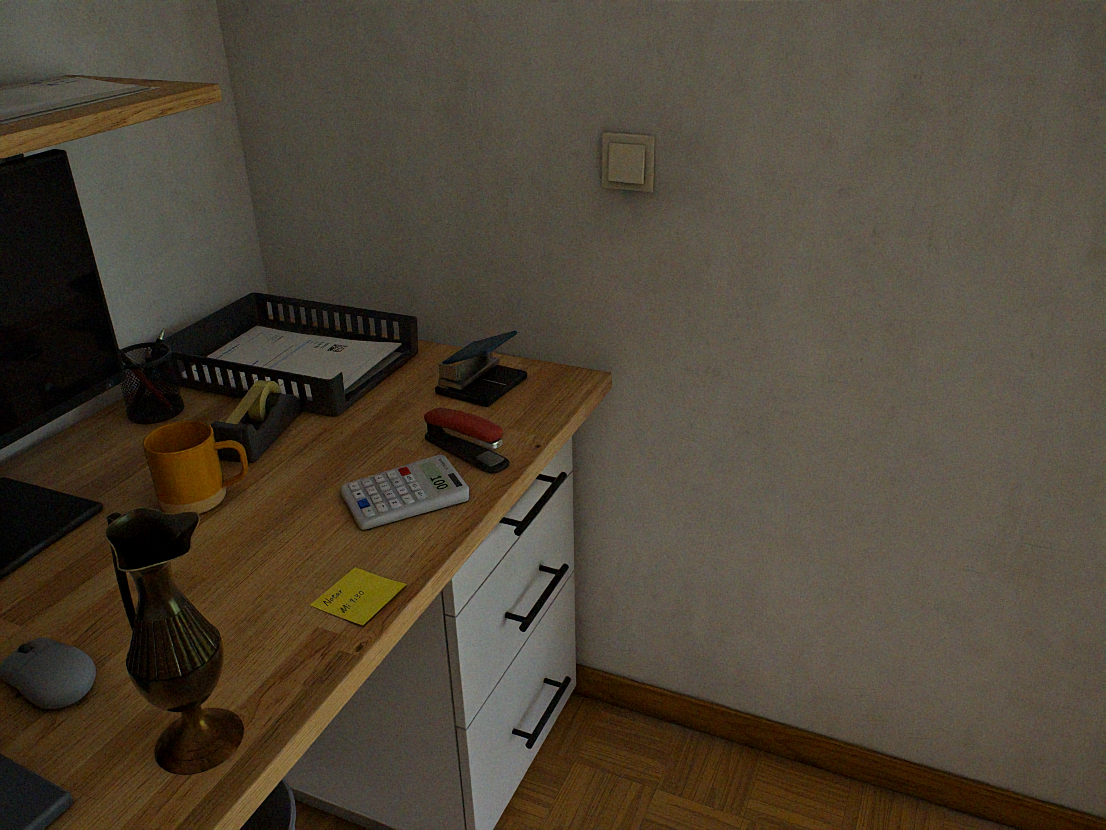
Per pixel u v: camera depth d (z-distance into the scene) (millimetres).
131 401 1478
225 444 1187
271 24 1522
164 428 1205
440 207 1547
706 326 1448
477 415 1411
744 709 1768
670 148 1346
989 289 1255
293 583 1071
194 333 1583
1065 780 1551
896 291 1306
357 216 1623
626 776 1738
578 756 1781
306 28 1499
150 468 1169
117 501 1228
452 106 1456
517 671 1570
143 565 787
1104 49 1086
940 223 1243
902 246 1276
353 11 1452
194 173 1569
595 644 1851
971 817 1644
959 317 1288
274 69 1558
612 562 1739
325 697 916
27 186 1133
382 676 1438
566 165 1423
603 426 1610
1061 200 1174
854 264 1313
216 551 1128
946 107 1179
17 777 819
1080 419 1283
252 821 1462
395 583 1062
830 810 1664
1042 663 1472
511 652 1529
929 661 1555
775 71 1242
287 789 1363
